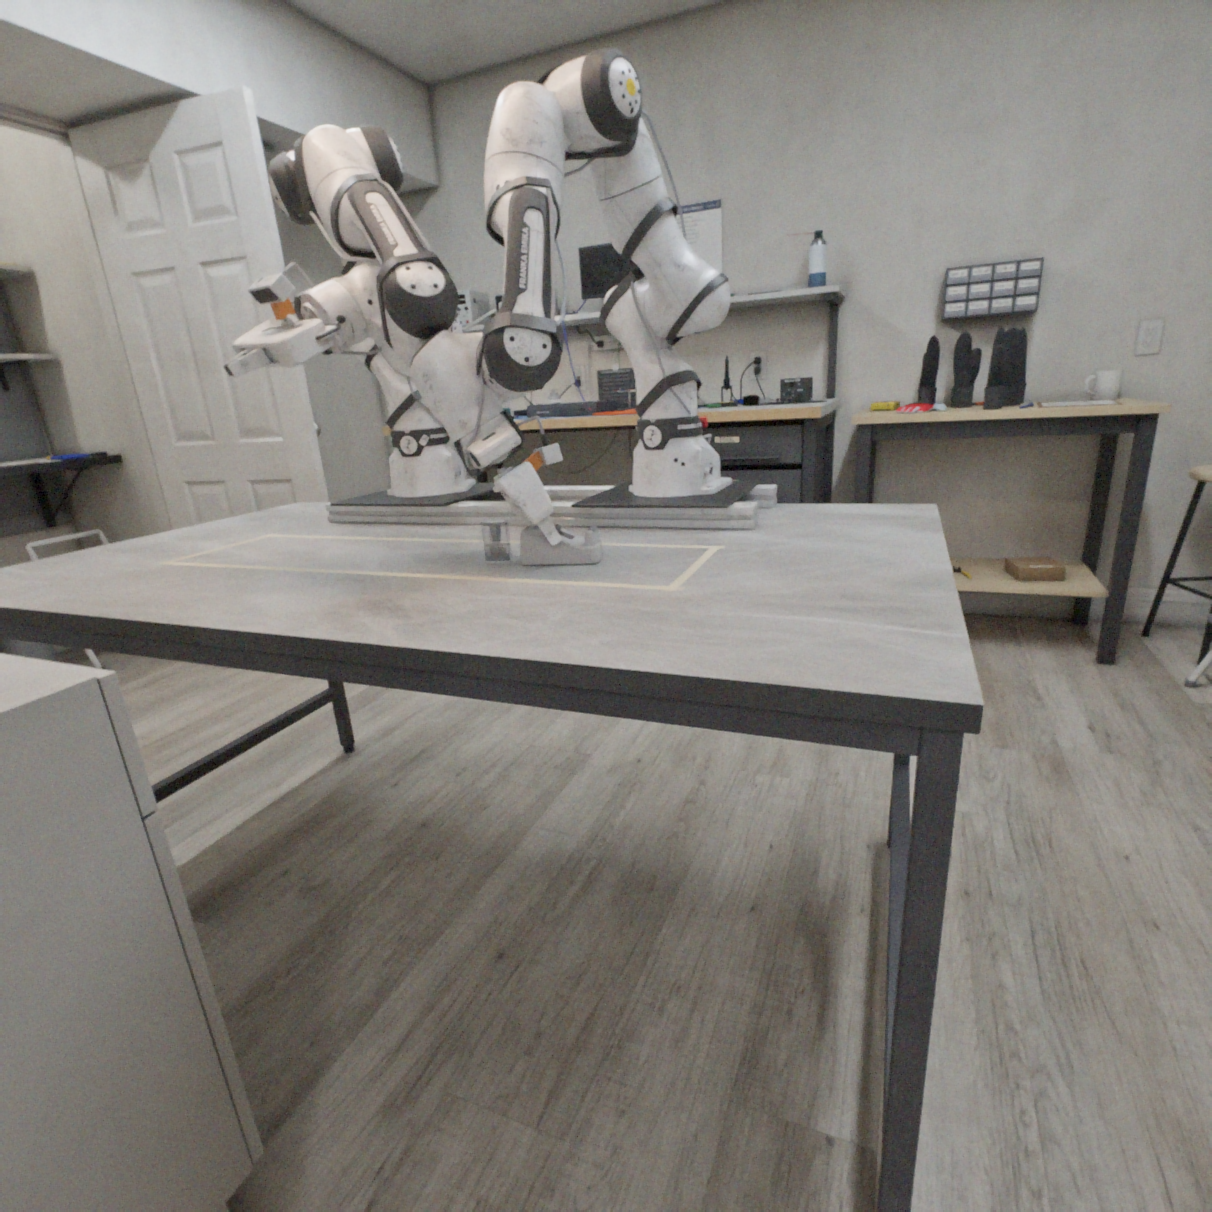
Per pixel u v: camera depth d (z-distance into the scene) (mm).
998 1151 918
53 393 2957
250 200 2173
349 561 1137
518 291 875
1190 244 2300
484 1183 920
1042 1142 925
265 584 1023
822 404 2333
